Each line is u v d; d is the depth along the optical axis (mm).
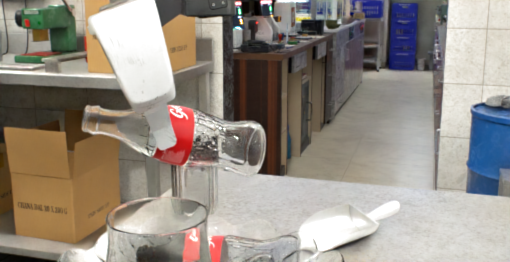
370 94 7267
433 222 793
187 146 547
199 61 2599
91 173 2494
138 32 446
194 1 515
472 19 2296
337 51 5675
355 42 6945
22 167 2418
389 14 9971
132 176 2851
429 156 4534
